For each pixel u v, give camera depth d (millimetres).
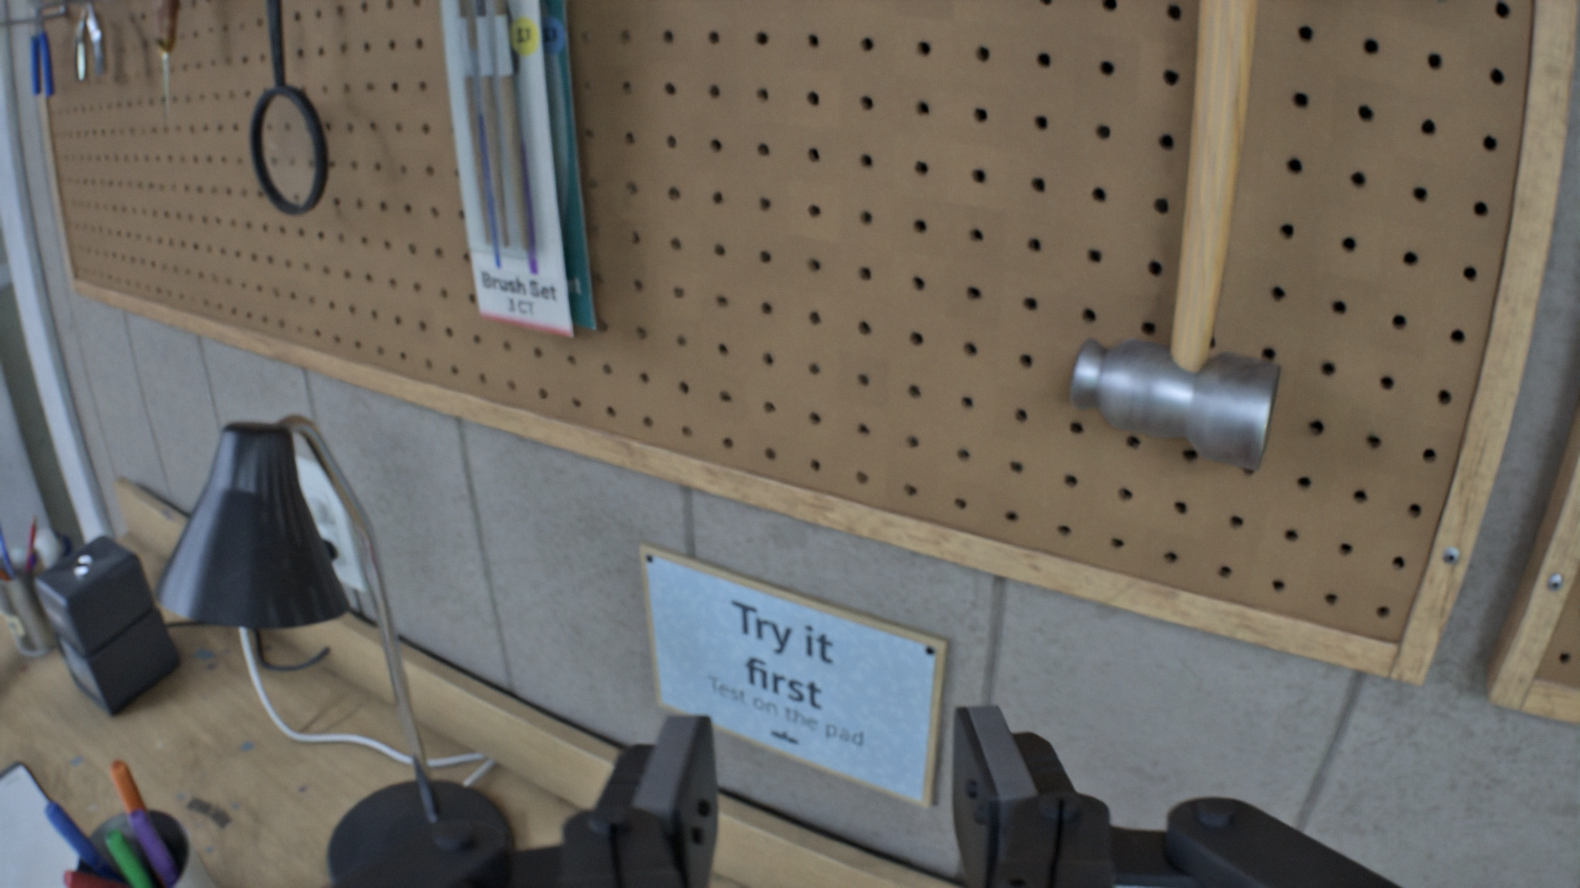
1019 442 457
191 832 696
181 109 689
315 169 564
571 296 531
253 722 822
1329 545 401
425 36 530
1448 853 448
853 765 625
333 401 763
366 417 746
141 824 530
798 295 483
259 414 839
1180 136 367
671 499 615
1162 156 374
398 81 554
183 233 753
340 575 862
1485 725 413
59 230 971
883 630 568
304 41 583
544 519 683
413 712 679
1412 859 461
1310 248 358
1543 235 302
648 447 566
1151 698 506
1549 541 344
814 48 426
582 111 499
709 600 625
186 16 642
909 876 622
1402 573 387
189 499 1009
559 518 675
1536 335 341
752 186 470
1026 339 436
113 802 709
